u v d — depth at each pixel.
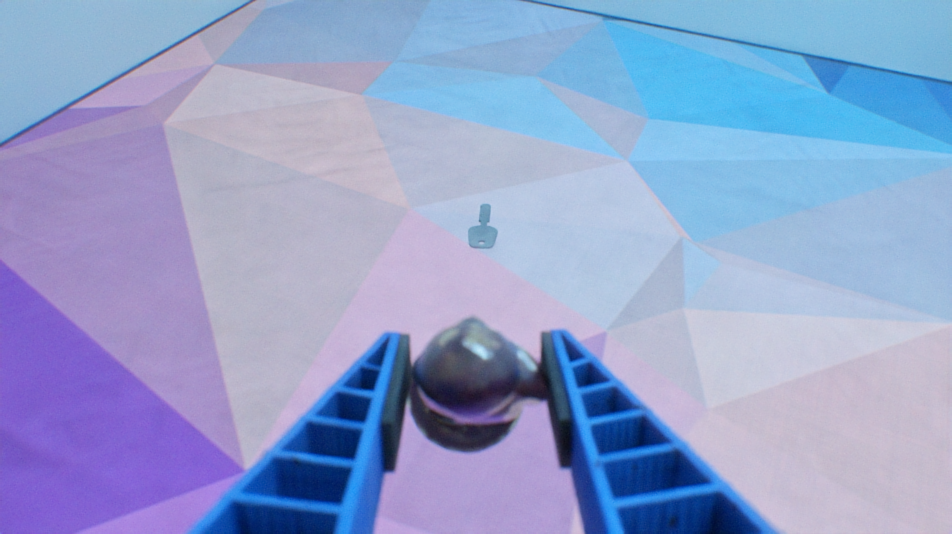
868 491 0.380
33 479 0.390
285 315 0.478
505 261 0.515
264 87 0.704
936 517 0.369
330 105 0.677
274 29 0.799
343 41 0.776
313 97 0.688
